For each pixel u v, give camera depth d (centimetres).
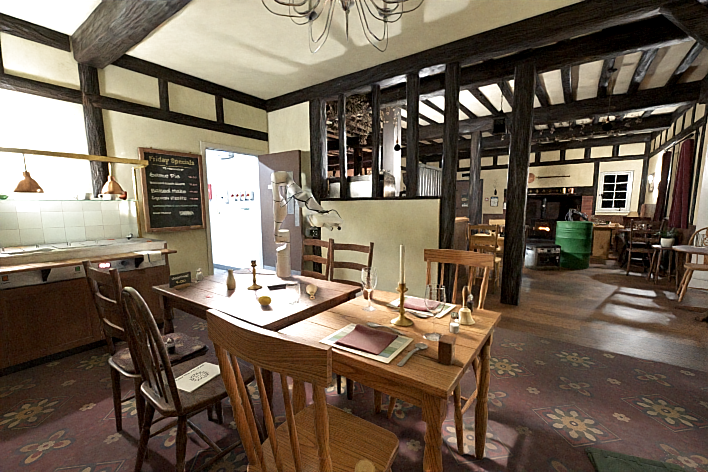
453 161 321.9
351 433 107.1
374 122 375.0
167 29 280.8
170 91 363.1
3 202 262.9
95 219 314.0
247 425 92.1
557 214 973.8
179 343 178.0
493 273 425.7
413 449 157.4
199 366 151.2
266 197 465.4
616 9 233.8
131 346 143.9
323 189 433.9
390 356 102.4
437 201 333.1
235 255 568.7
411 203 351.2
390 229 370.9
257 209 489.5
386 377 95.5
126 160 295.8
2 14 255.0
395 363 98.8
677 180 487.7
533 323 321.4
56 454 155.6
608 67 391.3
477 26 279.1
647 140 772.4
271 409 142.1
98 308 159.9
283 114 456.0
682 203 472.3
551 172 908.9
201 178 397.1
